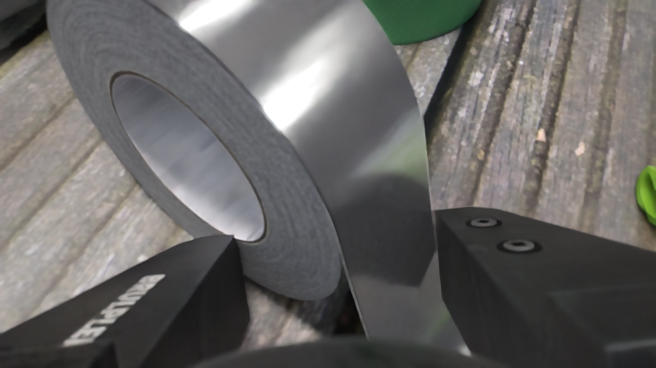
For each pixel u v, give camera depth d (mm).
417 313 133
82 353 58
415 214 115
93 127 174
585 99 210
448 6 206
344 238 93
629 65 226
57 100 179
